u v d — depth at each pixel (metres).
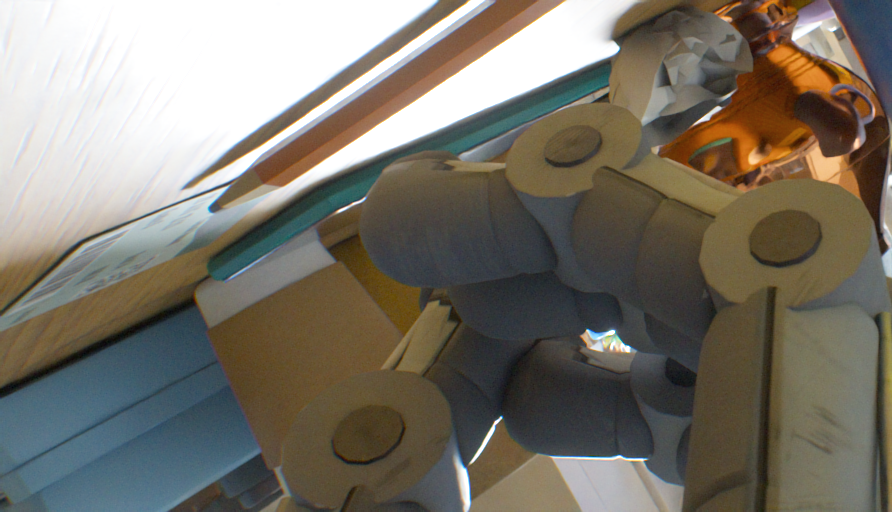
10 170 0.153
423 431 0.135
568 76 0.418
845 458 0.088
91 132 0.154
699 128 0.495
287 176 0.225
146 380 0.466
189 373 0.477
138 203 0.219
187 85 0.154
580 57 0.377
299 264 0.438
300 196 0.339
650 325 0.133
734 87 0.389
